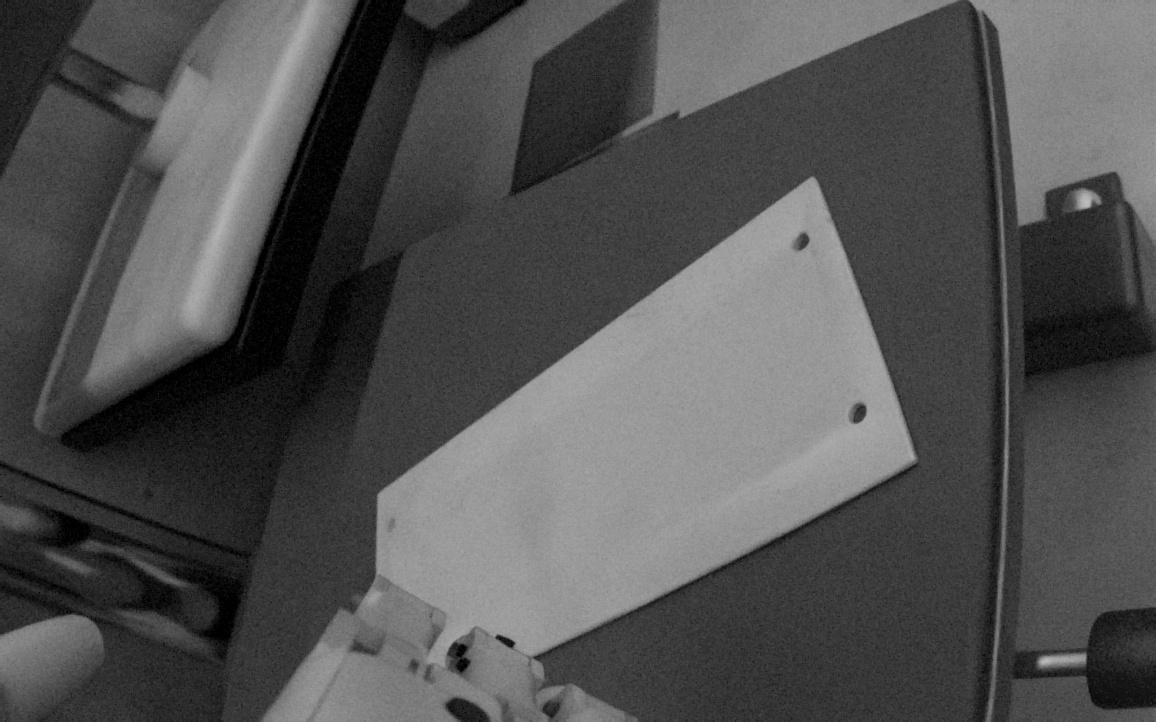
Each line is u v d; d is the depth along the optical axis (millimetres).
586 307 339
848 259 257
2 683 106
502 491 328
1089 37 391
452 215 799
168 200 513
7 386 659
